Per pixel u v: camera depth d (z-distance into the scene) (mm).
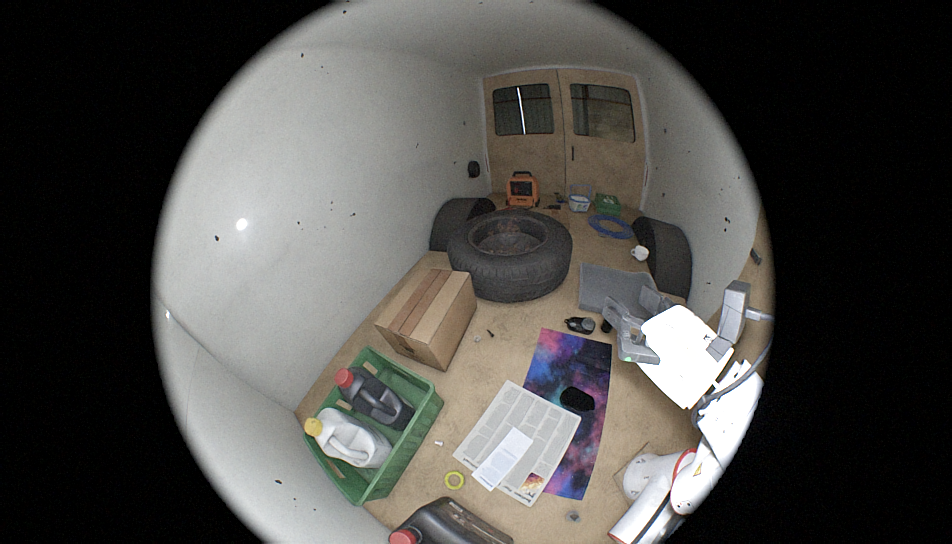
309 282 692
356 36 254
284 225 514
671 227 707
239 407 271
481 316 834
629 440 345
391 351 790
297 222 562
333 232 745
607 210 1274
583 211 1388
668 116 423
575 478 332
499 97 4100
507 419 516
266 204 417
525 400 546
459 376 658
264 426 325
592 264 871
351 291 907
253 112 196
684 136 365
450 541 177
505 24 347
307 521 139
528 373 610
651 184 1025
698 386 70
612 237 1047
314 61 245
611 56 392
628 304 644
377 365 689
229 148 192
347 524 215
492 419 527
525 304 829
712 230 373
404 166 969
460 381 643
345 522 218
